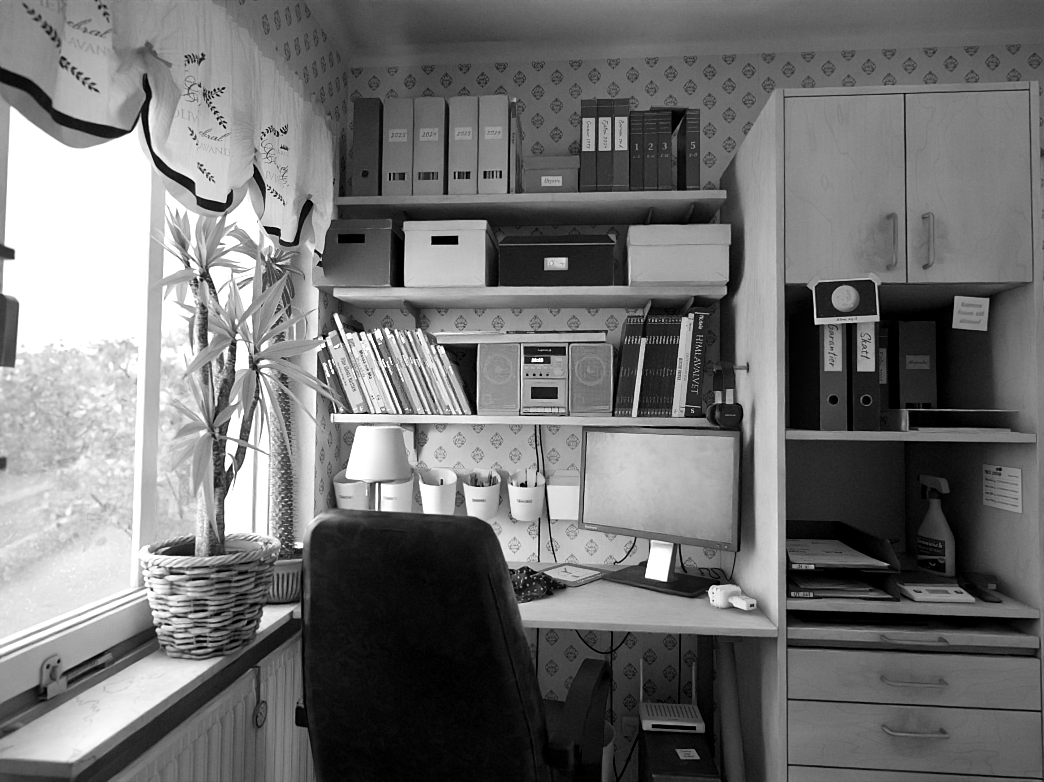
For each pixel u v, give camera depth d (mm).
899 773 1515
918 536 1874
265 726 1562
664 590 1824
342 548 1149
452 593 1107
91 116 1032
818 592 1595
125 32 1114
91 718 1063
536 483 2114
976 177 1553
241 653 1399
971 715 1506
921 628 1572
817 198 1583
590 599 1757
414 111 2047
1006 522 1623
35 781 1015
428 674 1166
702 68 2248
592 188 1993
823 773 1529
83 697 1140
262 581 1389
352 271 2003
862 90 1585
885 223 1567
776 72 2225
